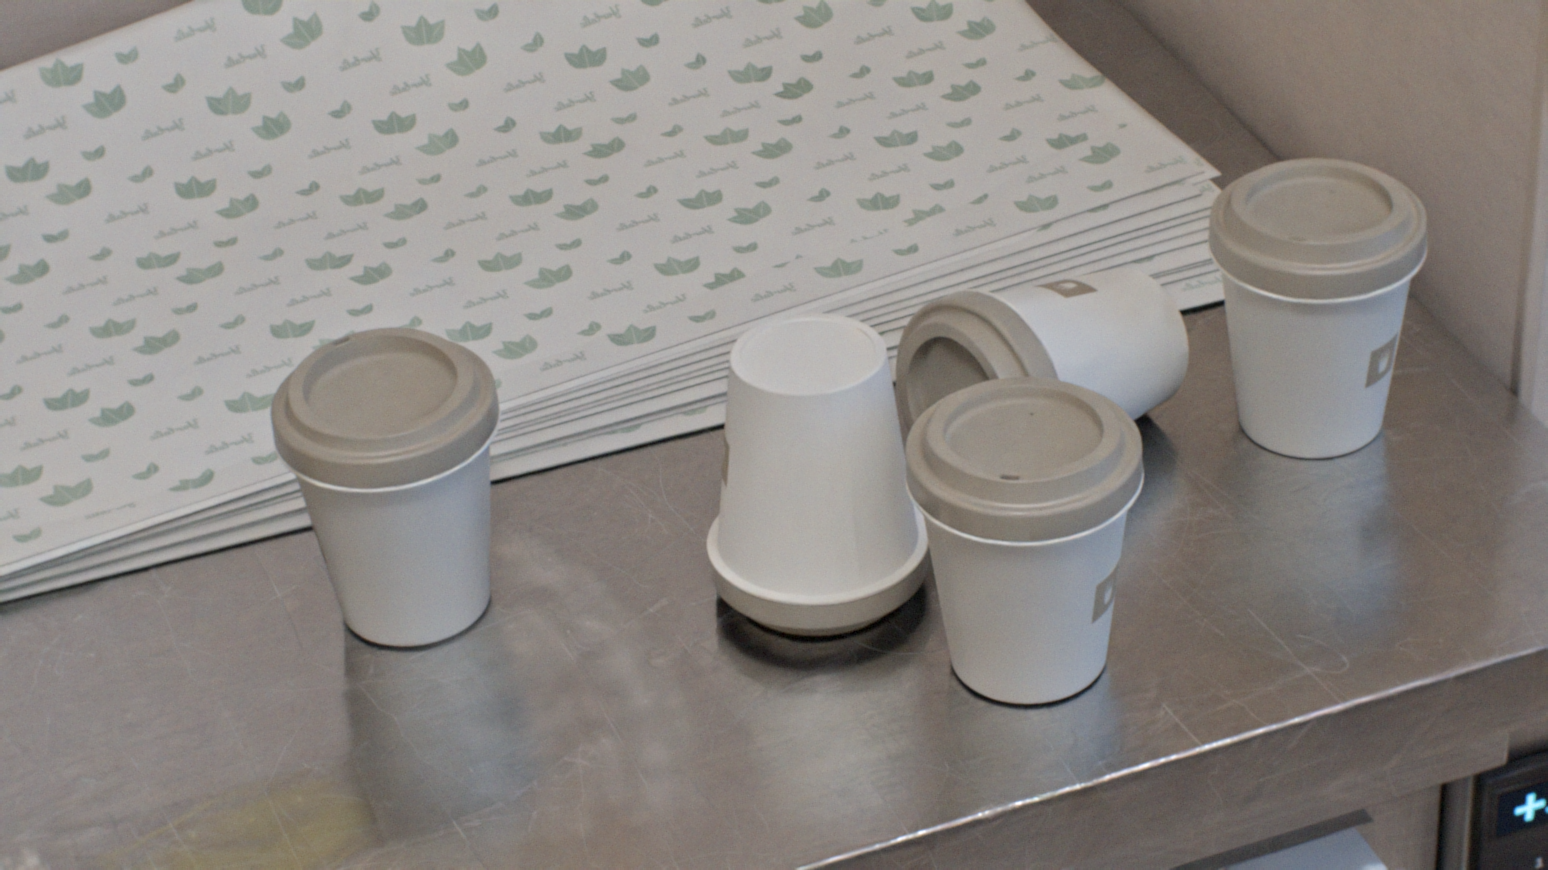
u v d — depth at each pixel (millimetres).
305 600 1370
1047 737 1268
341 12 1678
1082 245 1539
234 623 1360
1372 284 1340
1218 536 1365
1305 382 1377
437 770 1275
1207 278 1523
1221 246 1360
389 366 1322
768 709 1292
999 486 1215
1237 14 1642
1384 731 1287
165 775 1283
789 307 1507
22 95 1643
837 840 1227
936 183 1589
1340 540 1357
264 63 1665
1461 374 1450
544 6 1692
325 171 1629
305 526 1411
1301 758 1278
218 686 1327
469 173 1623
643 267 1543
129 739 1303
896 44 1695
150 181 1622
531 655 1330
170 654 1346
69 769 1290
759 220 1570
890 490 1305
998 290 1519
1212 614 1323
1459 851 1437
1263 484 1393
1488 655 1291
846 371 1283
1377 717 1281
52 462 1443
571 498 1417
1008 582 1239
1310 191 1388
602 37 1692
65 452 1448
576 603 1356
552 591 1364
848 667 1311
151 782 1281
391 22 1679
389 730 1297
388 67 1672
